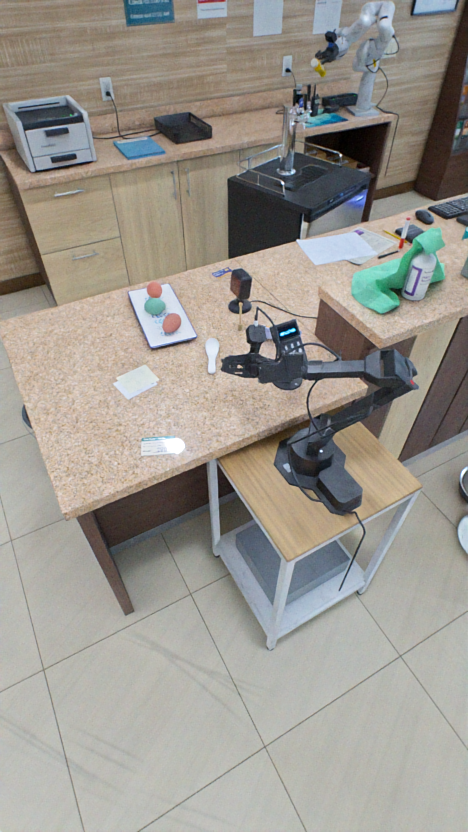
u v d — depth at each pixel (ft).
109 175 8.839
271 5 9.745
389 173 14.251
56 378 4.893
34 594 6.345
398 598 6.333
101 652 5.867
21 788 4.965
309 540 4.003
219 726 5.345
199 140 9.561
